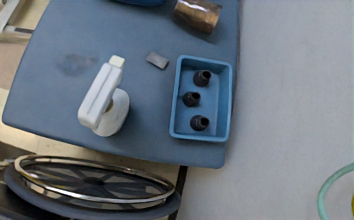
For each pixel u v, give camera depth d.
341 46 0.256
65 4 0.542
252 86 0.544
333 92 0.263
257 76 0.528
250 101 0.536
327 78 0.282
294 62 0.382
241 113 0.569
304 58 0.352
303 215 0.236
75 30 0.525
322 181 0.232
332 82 0.269
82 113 0.222
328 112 0.266
